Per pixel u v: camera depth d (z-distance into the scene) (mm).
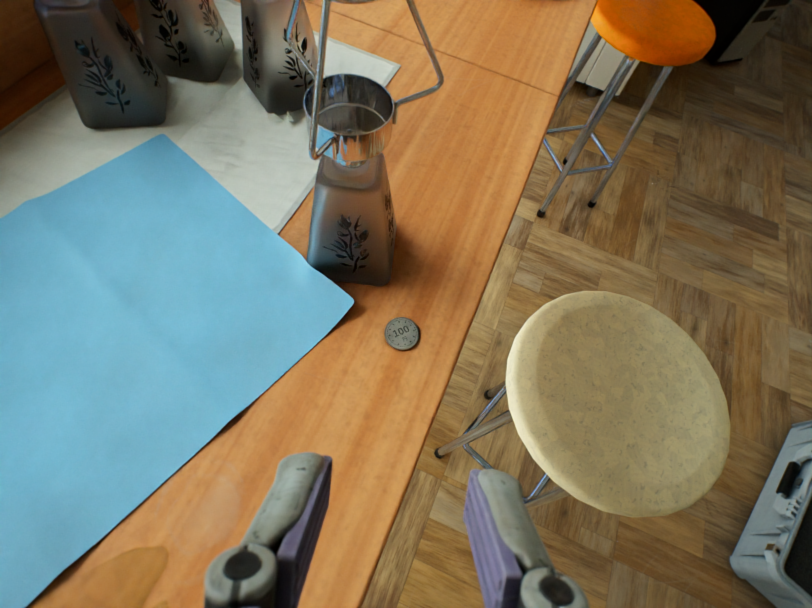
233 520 220
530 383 561
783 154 1842
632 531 1080
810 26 2388
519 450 1138
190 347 255
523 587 79
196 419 238
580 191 1598
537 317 613
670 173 1702
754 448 1219
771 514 1068
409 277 298
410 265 302
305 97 195
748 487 1166
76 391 237
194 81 358
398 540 1009
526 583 79
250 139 337
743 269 1519
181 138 329
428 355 273
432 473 1086
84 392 237
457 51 422
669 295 1428
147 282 271
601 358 587
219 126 339
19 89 333
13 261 267
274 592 76
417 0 454
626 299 644
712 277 1485
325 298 276
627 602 1007
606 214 1561
